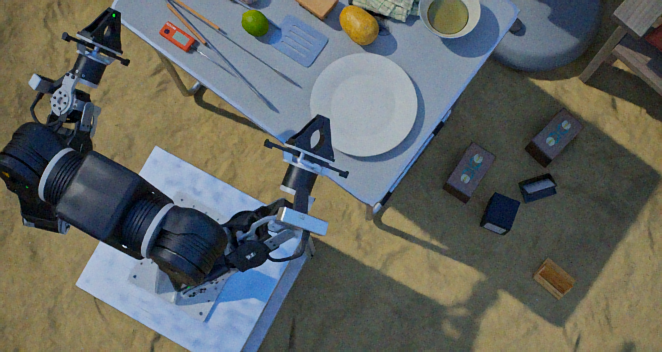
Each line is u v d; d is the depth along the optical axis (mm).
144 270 1990
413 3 1890
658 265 2463
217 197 2035
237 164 2539
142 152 2553
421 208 2505
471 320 2435
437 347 2420
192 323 1973
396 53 1886
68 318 2448
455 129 2553
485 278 2463
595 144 2540
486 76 2589
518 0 2507
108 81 2600
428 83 1870
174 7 1915
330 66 1857
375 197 1817
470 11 1869
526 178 2520
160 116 2575
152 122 2572
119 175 1257
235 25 1904
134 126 2571
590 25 2509
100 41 1488
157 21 1908
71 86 1488
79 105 1493
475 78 2588
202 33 1900
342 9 1909
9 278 2476
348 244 2483
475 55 1883
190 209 1284
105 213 1245
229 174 2533
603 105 2566
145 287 1982
